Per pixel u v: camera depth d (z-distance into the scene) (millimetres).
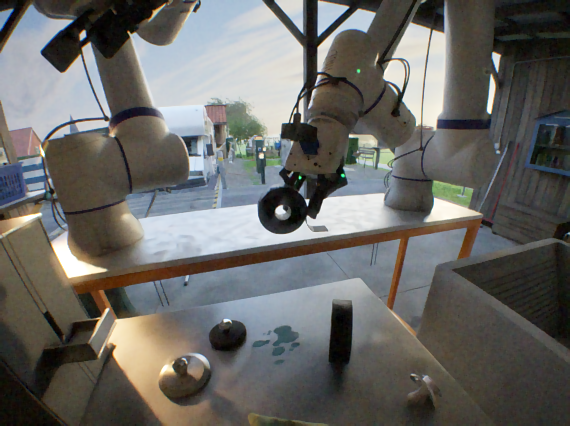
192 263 518
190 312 395
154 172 575
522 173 2834
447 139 622
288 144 9588
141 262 485
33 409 164
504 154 2965
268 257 580
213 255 525
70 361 203
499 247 2644
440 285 543
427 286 1933
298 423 225
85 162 445
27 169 4832
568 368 284
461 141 598
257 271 2161
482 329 441
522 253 641
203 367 289
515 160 2890
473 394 472
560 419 290
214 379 282
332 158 371
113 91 524
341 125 378
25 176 4876
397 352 320
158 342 331
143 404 243
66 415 194
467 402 246
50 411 175
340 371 295
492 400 424
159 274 499
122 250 539
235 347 330
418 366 297
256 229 657
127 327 355
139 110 539
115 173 502
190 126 5824
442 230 772
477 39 463
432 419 232
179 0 254
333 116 386
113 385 261
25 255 184
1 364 138
